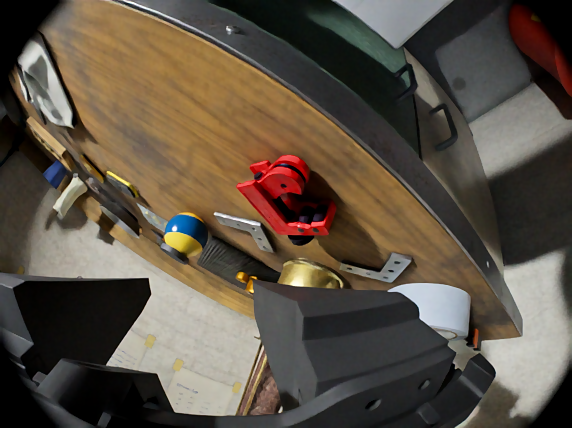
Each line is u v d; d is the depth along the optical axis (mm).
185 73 105
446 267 168
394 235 161
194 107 126
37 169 451
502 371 265
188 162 181
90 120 180
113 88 128
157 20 77
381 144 118
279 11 203
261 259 318
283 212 163
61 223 478
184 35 84
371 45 323
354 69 223
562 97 305
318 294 52
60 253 453
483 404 250
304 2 266
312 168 137
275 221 161
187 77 107
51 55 101
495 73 524
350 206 153
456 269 164
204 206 242
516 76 473
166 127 151
